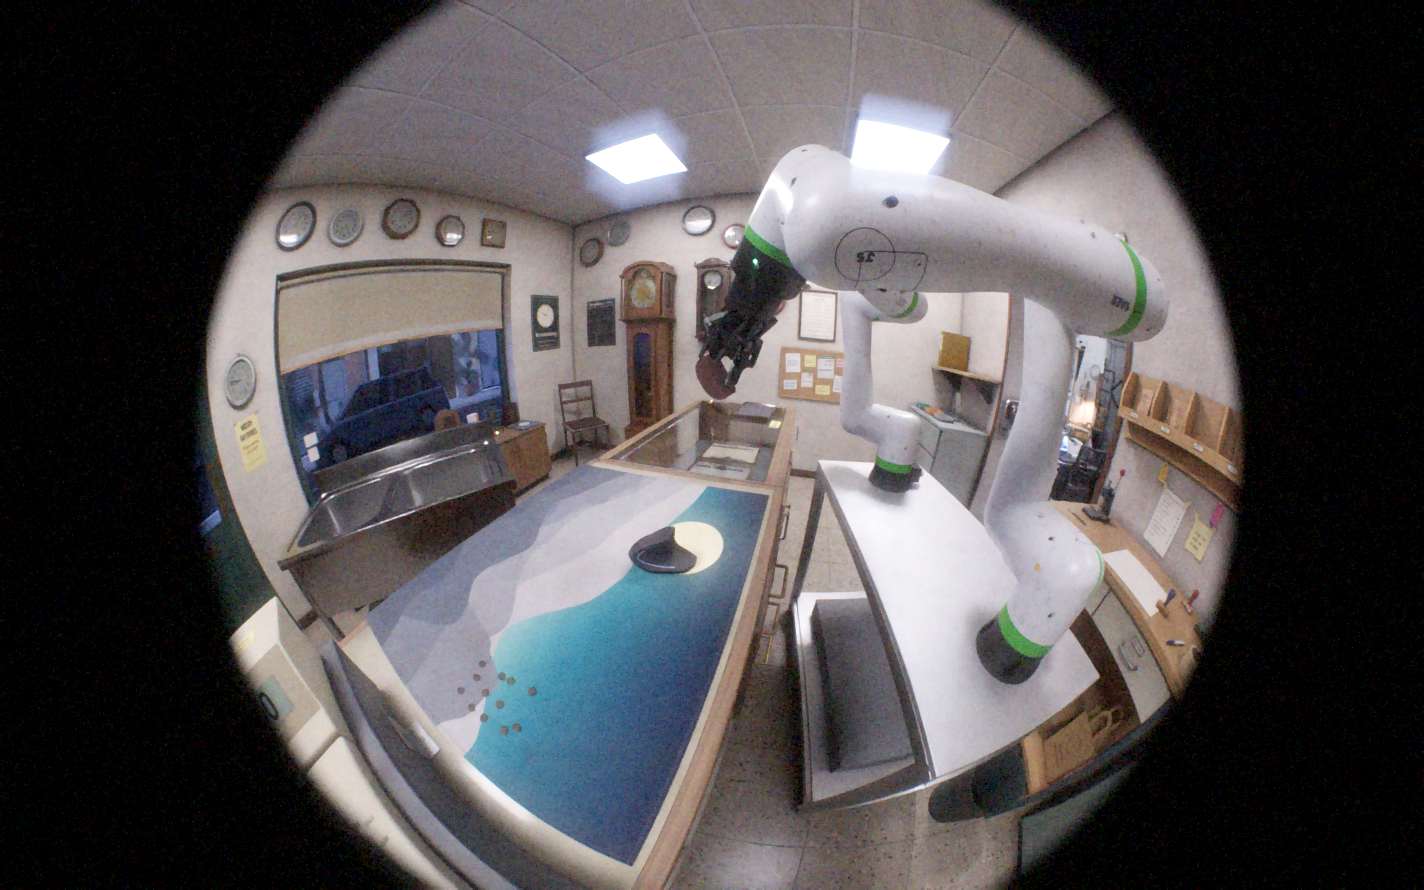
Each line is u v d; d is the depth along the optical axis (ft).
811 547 3.996
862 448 8.763
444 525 2.554
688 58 1.794
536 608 1.218
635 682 0.941
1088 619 1.375
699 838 1.234
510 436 7.147
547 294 8.502
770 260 0.960
